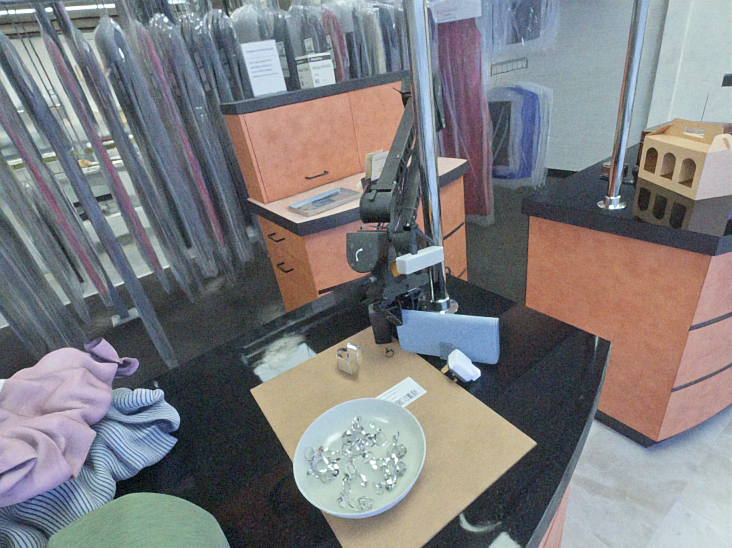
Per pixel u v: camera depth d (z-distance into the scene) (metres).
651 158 1.442
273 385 0.764
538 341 0.769
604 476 1.435
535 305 1.620
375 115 1.909
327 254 1.580
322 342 0.867
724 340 1.258
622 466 1.457
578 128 3.992
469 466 0.558
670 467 1.429
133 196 4.859
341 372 0.768
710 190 1.207
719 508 1.290
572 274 1.423
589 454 1.516
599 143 3.890
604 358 0.705
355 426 0.641
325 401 0.707
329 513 0.504
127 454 0.597
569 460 0.549
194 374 0.835
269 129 1.630
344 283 1.668
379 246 0.671
